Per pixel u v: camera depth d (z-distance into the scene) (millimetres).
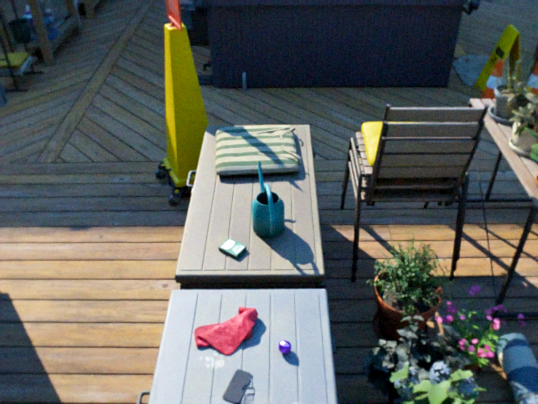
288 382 1578
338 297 2616
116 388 2216
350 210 3164
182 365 1628
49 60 4923
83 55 5161
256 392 1552
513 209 3157
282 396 1540
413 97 4350
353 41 4241
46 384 2231
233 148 2524
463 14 6055
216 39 4228
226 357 1651
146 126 4004
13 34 4849
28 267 2801
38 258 2856
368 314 2527
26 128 4009
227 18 4124
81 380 2247
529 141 2252
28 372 2278
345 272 2754
